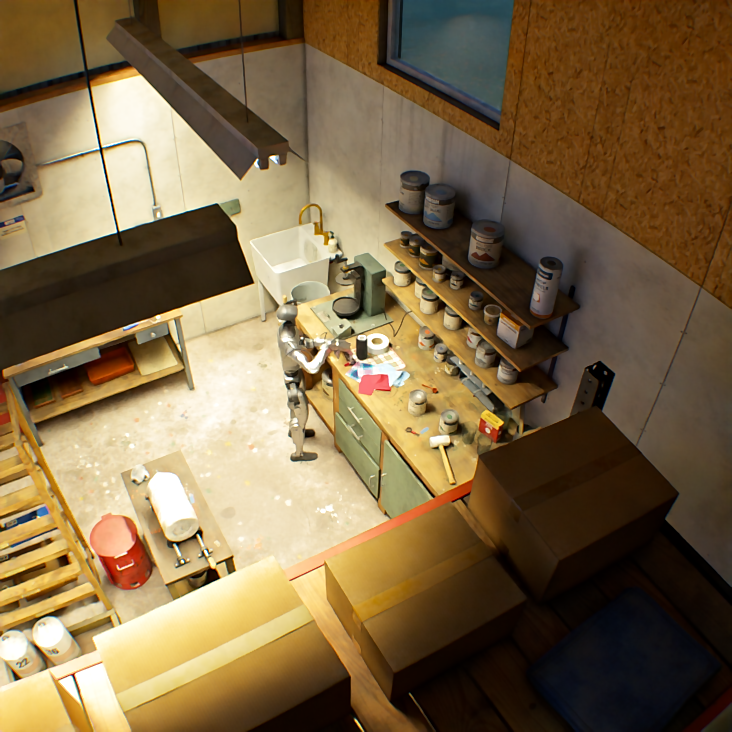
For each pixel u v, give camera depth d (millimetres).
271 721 1360
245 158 2356
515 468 1907
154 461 4088
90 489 4704
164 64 3052
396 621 1596
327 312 4799
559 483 1863
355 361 4405
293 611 1547
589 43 2555
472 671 1708
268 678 1419
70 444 5015
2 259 4554
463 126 3519
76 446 5003
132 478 3952
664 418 2930
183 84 2854
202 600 1561
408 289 4162
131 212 4917
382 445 4198
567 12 2585
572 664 1653
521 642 1769
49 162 4313
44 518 3298
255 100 4886
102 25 4074
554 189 3083
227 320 6051
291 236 5779
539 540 1747
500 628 1690
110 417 5240
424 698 1651
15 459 2970
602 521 1766
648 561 1953
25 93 4060
